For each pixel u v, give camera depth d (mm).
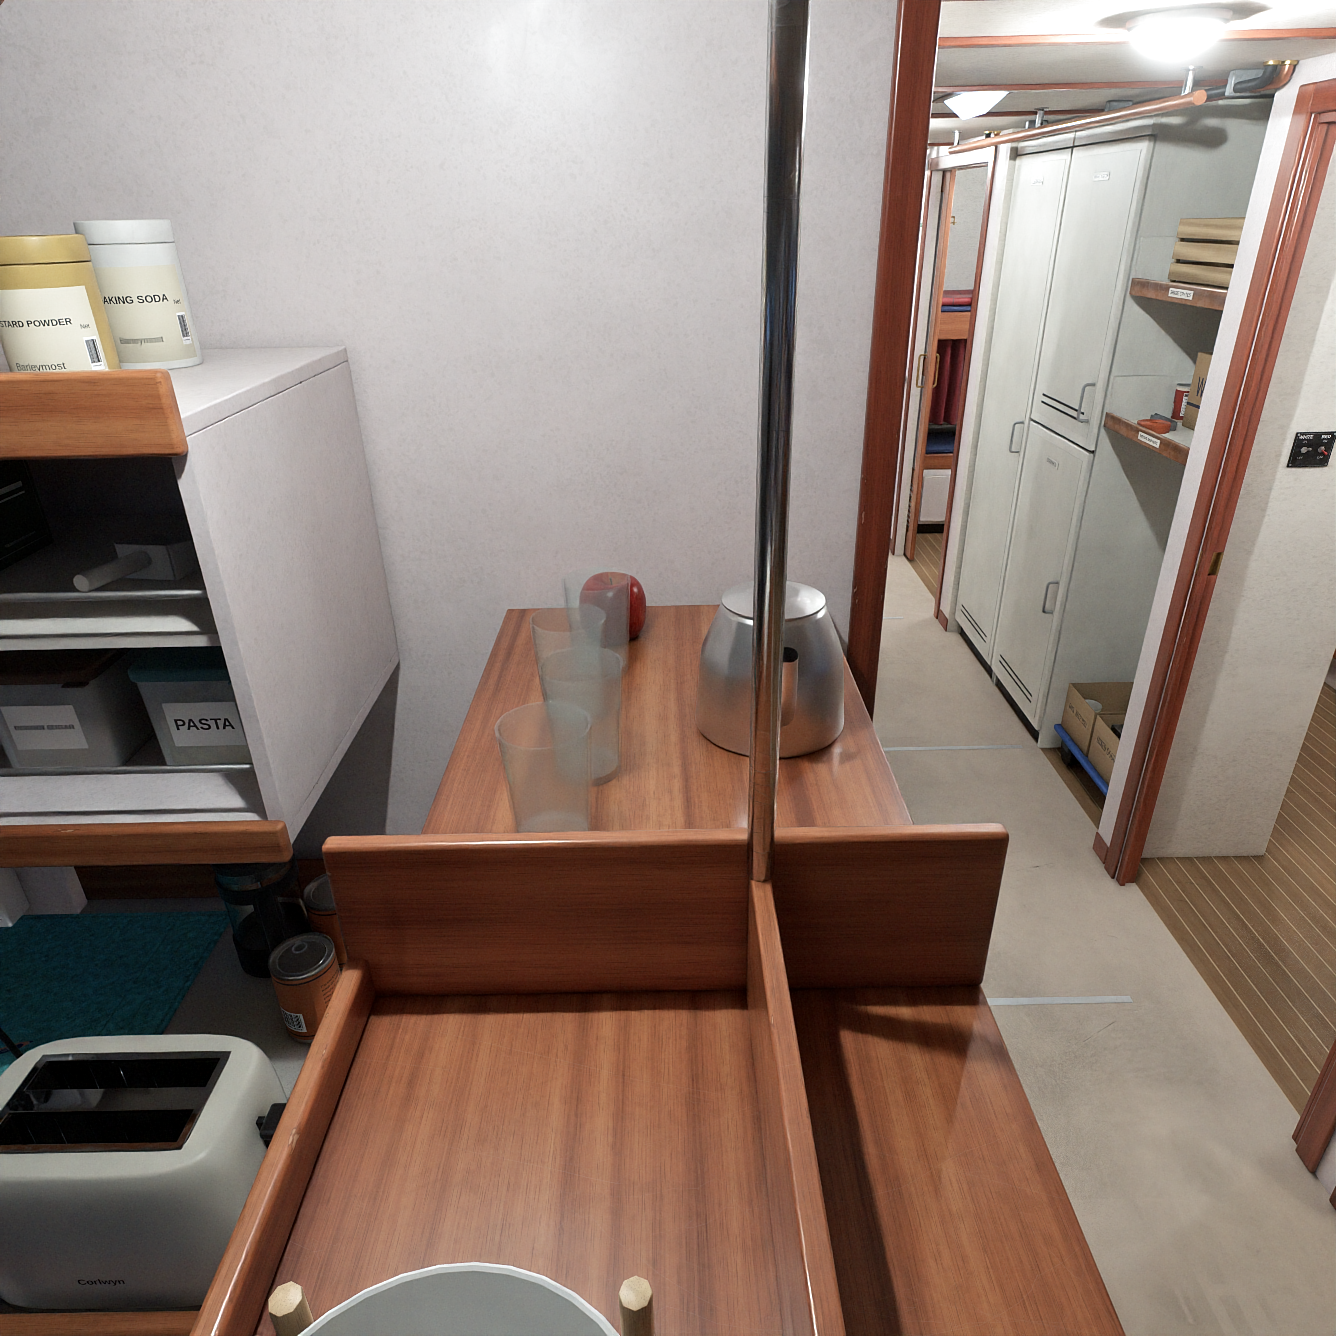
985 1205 452
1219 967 2399
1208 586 2273
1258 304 1993
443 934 556
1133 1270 1724
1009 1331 402
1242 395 2074
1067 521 3047
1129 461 2898
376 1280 427
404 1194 464
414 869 533
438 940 558
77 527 1071
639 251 987
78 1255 802
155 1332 798
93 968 1237
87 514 1118
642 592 1041
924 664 4019
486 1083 522
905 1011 562
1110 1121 2004
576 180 956
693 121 933
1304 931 2509
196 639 788
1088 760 3059
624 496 1111
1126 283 2664
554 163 949
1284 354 2134
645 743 853
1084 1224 1804
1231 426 2115
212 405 720
